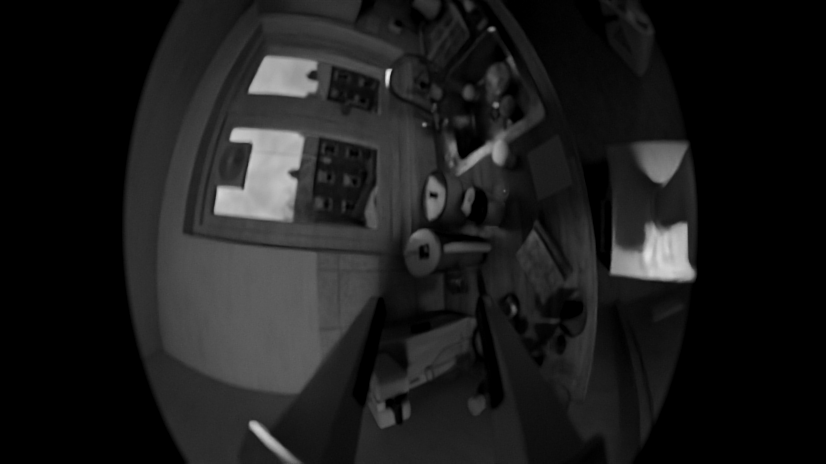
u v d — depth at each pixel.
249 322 0.337
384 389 0.269
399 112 0.903
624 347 0.171
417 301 0.660
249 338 0.325
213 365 0.203
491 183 0.546
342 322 0.502
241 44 0.337
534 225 0.384
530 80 0.375
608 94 0.421
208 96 0.256
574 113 0.730
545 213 0.370
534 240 0.396
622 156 0.196
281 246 0.497
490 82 0.665
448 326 0.525
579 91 0.650
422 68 0.933
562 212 0.323
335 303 0.502
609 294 0.501
